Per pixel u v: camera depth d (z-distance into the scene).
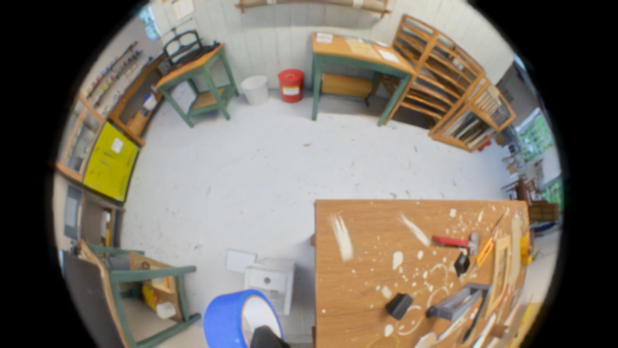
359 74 1.282
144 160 1.272
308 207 1.177
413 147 1.366
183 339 0.539
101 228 0.727
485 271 0.237
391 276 0.247
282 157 1.276
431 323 0.213
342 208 0.277
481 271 0.238
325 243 0.262
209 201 1.167
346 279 0.246
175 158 1.270
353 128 1.380
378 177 1.257
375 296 0.238
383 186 1.238
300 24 0.729
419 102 1.127
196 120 1.401
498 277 0.223
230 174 1.229
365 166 1.278
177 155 1.279
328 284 0.244
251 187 1.205
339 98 1.491
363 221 0.272
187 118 1.222
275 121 1.376
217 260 1.052
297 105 1.439
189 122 1.275
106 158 0.641
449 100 0.923
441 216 0.278
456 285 0.235
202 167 1.243
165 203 1.146
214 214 1.141
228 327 0.070
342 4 0.444
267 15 0.594
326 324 0.224
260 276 0.674
